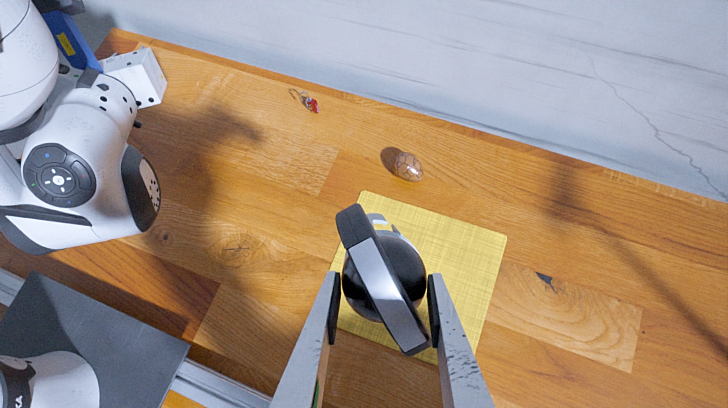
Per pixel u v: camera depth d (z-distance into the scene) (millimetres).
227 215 711
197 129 776
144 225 541
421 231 670
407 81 744
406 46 666
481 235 660
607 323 601
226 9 747
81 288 687
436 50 649
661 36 489
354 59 743
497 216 670
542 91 643
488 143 717
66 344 609
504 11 541
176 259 691
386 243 191
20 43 330
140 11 854
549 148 764
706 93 534
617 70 556
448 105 762
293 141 750
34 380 503
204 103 796
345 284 191
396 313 165
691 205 650
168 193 735
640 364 578
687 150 637
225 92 801
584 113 651
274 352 626
